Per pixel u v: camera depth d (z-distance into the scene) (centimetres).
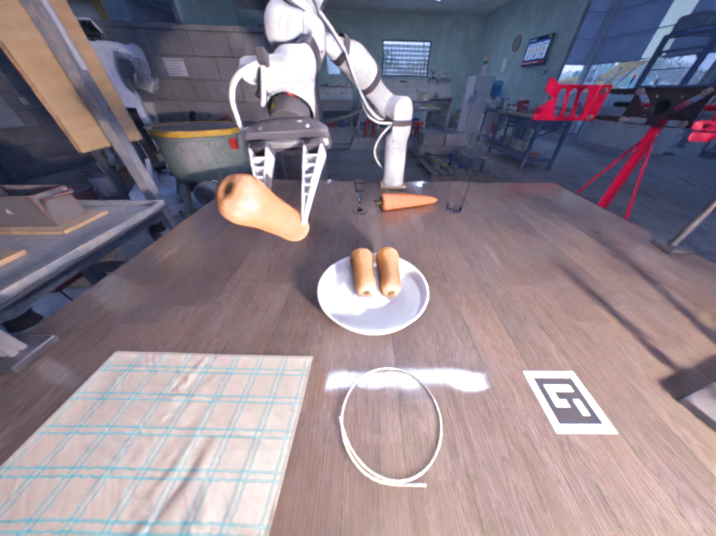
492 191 102.5
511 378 36.0
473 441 29.4
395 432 30.0
